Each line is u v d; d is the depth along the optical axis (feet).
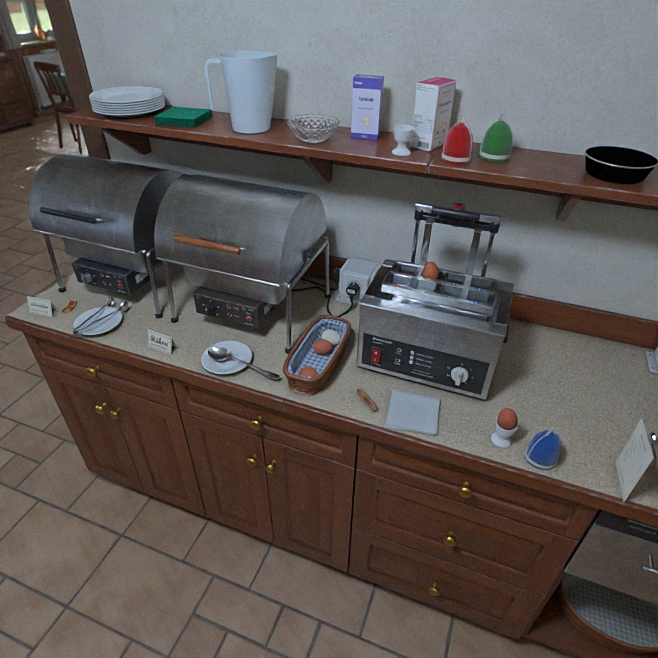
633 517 3.367
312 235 4.572
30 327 4.856
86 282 4.974
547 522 3.819
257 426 4.336
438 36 3.895
